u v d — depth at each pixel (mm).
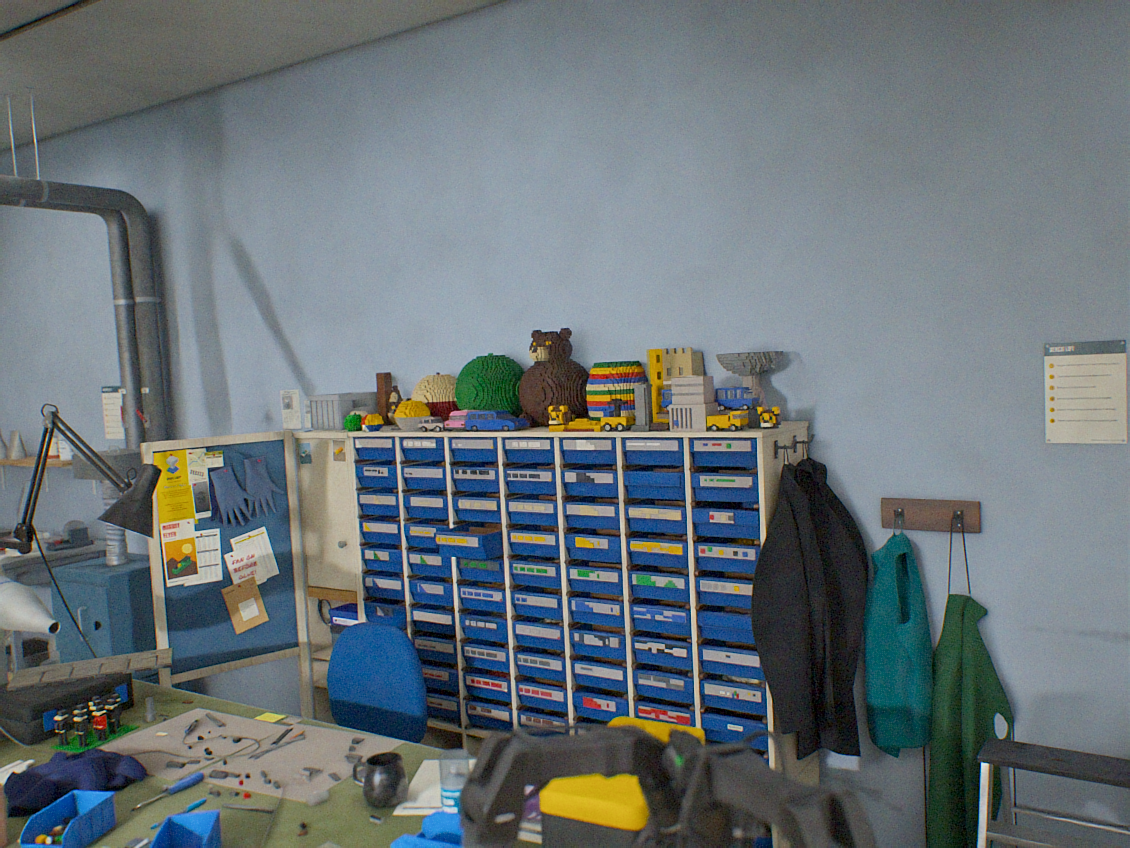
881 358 3212
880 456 3242
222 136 4878
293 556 4183
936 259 3092
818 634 3083
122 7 3755
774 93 3328
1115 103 2793
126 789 2447
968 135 3009
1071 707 2996
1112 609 2912
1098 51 2805
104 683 2967
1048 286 2926
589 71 3711
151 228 5254
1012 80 2930
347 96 4397
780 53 3305
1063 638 2991
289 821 2225
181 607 3931
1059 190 2888
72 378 5791
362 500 3997
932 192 3080
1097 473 2900
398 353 4369
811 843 1134
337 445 4050
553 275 3882
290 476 4164
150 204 5240
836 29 3197
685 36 3486
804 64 3264
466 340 4151
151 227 5253
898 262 3155
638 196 3645
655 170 3597
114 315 5507
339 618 4185
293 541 4180
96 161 5467
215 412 5102
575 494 3454
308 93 4527
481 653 3720
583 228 3787
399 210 4290
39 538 5941
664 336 3638
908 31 3077
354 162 4410
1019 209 2951
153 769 2559
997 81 2953
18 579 5327
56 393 5898
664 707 3313
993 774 3132
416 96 4180
